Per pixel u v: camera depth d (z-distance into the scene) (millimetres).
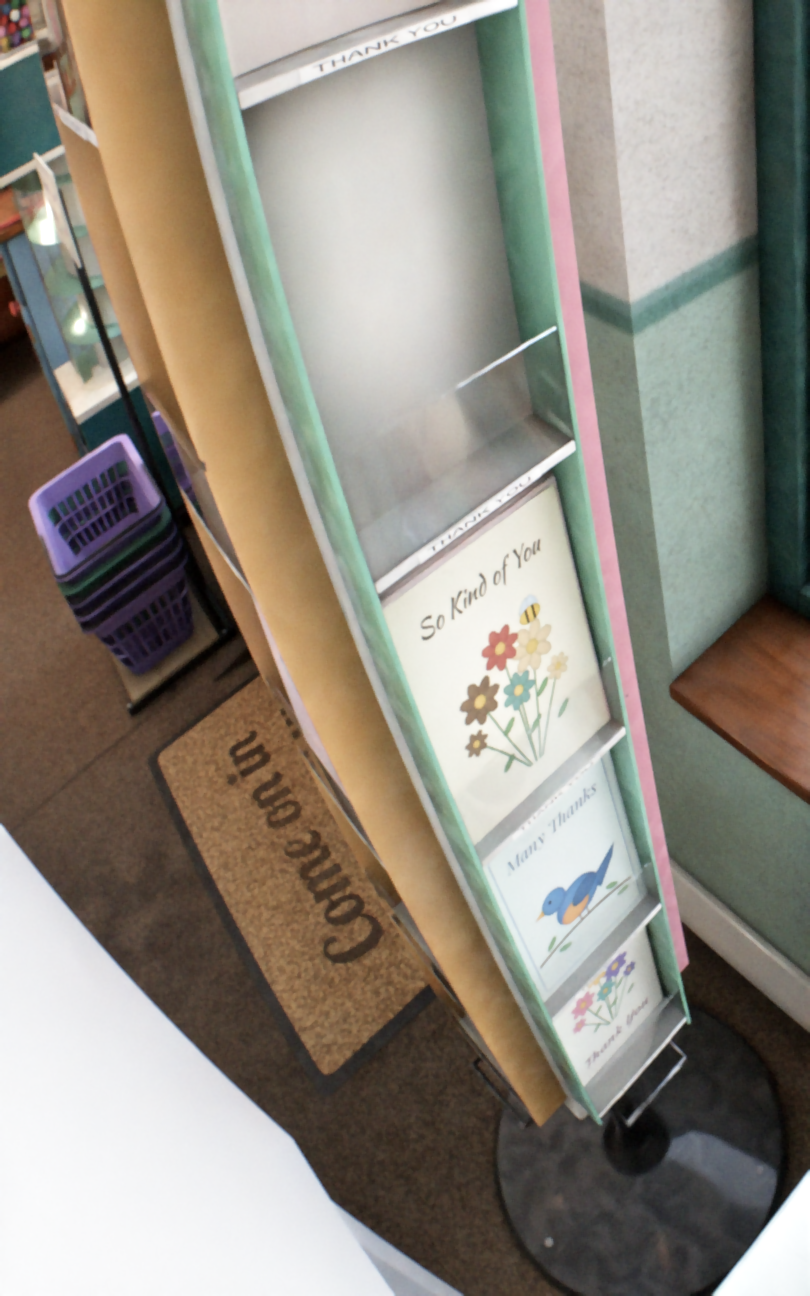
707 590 1112
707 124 821
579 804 652
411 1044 1320
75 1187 192
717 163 853
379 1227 1106
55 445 2525
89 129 275
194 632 1894
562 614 557
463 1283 1066
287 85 287
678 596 1067
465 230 424
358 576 407
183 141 296
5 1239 136
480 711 524
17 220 1855
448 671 495
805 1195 750
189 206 309
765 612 1200
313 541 419
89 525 1845
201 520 445
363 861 694
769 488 1123
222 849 1535
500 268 450
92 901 1423
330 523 403
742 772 1115
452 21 333
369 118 358
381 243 388
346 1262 448
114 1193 217
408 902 563
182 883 1480
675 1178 1176
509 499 503
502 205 432
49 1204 169
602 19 683
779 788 1071
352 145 356
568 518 535
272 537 398
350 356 396
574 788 642
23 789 1582
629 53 715
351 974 1389
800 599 1186
